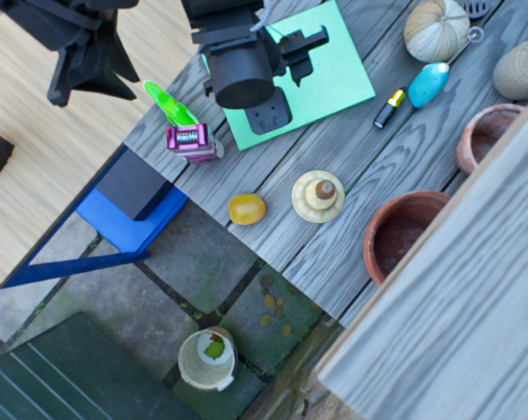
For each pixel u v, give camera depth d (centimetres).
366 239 54.1
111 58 48.1
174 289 152.3
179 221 153.9
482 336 24.9
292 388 118.5
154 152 69.2
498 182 25.5
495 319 24.9
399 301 25.3
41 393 108.6
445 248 25.4
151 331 151.6
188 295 151.8
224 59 40.9
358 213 66.6
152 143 69.3
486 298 25.0
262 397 137.4
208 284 151.6
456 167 66.2
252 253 151.6
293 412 102.7
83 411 113.3
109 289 153.5
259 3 40.9
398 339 25.1
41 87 75.8
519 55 59.9
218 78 41.3
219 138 68.7
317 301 65.9
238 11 40.9
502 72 63.0
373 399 25.0
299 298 149.5
